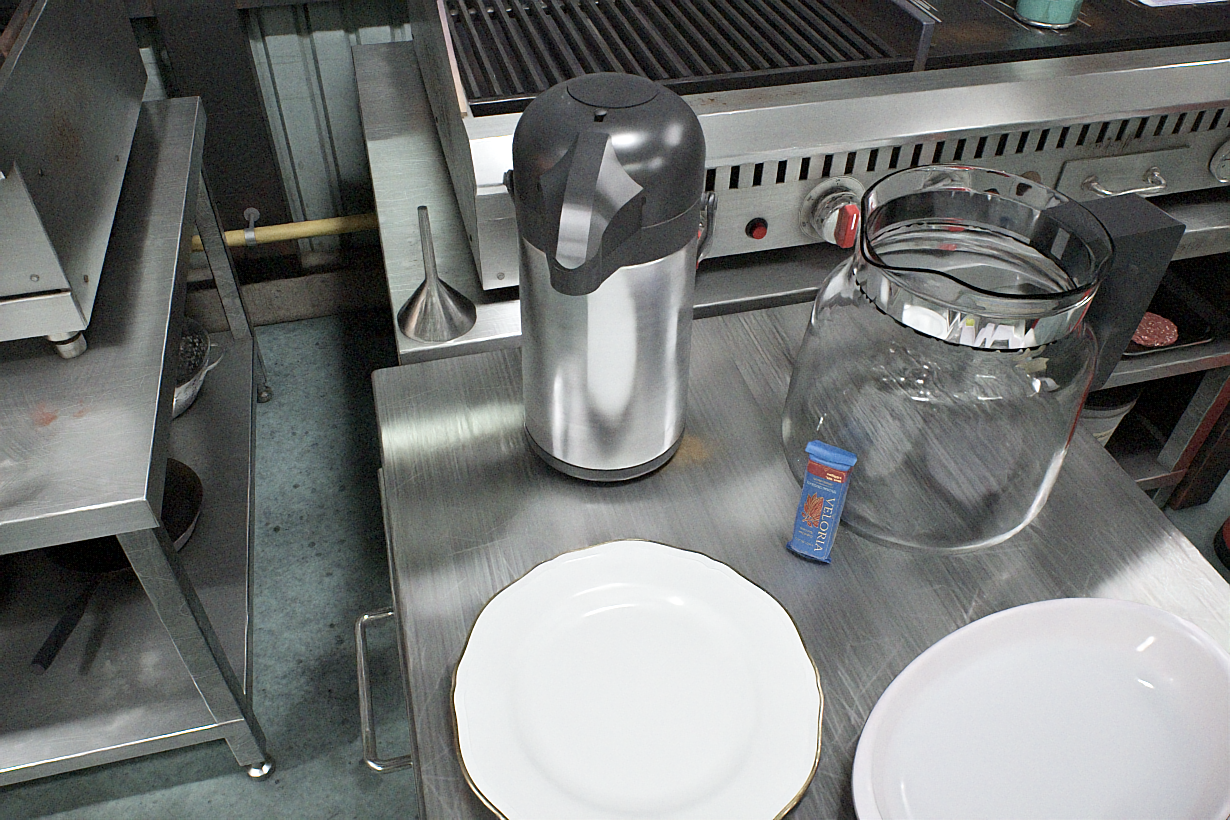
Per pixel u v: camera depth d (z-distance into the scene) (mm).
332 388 1987
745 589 734
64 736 1219
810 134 956
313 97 1926
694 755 649
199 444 1621
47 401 1008
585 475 833
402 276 1083
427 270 975
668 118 657
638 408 785
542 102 673
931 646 673
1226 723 639
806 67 1051
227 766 1368
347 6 1829
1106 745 655
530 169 662
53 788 1339
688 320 773
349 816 1317
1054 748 653
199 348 1729
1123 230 716
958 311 636
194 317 2080
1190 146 1154
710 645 714
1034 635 708
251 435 1642
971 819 616
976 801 625
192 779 1353
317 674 1483
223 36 1711
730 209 1038
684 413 852
